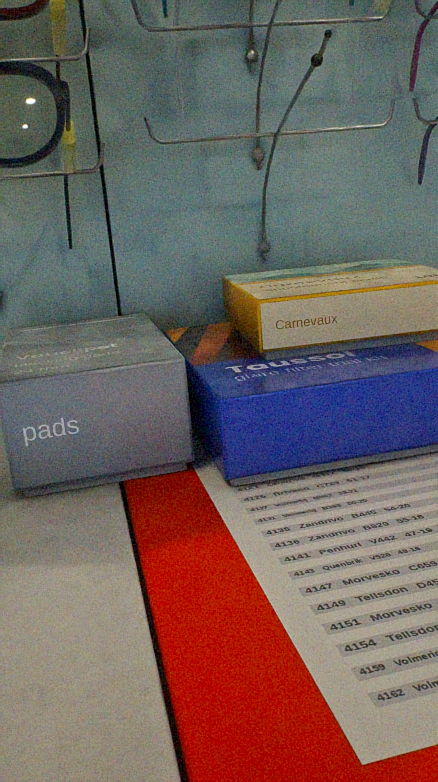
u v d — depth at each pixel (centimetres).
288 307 39.4
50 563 30.2
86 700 21.9
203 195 50.5
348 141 51.7
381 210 53.6
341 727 19.9
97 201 49.1
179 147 49.3
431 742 19.1
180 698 21.6
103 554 30.6
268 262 52.8
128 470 37.4
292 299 39.4
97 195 49.0
